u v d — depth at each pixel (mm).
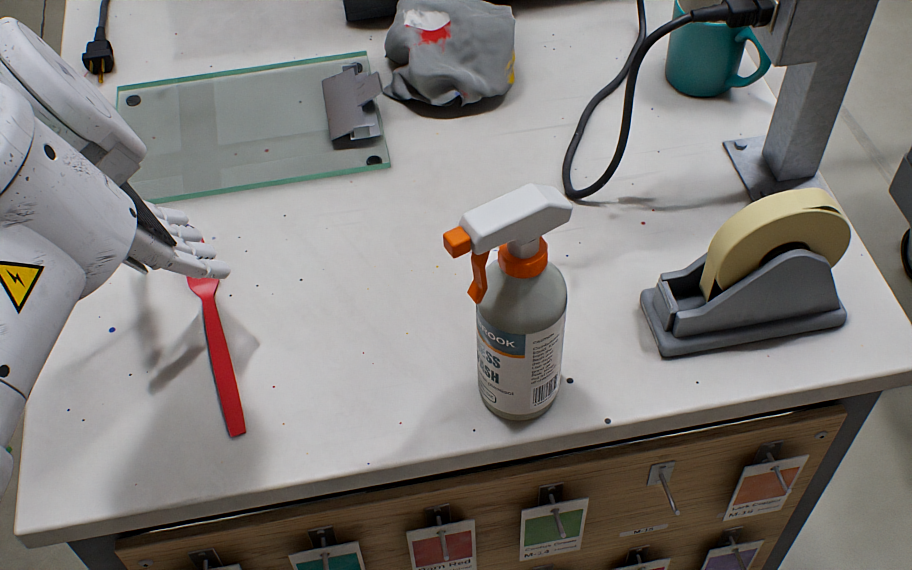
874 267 875
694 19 783
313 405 802
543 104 1024
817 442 896
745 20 783
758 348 824
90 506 751
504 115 1015
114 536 805
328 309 863
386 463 767
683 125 997
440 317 854
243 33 1114
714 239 771
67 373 829
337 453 773
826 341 826
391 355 831
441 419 790
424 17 1007
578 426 782
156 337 850
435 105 1028
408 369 821
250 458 773
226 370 818
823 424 868
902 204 1867
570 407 793
